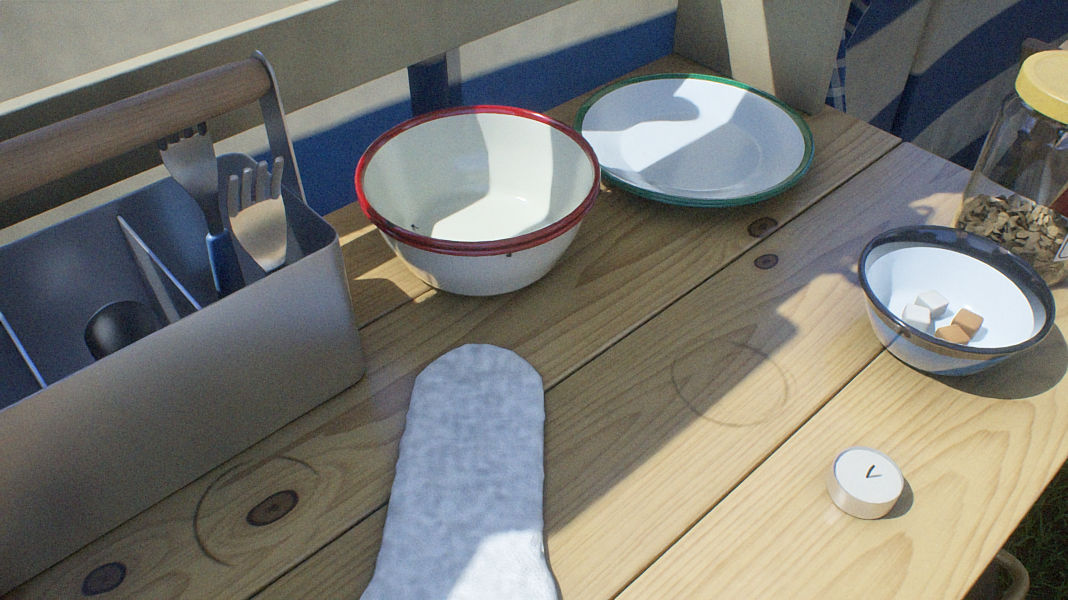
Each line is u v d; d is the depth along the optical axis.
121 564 0.427
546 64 0.772
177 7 0.541
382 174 0.595
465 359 0.525
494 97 0.756
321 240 0.477
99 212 0.469
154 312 0.529
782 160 0.681
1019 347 0.484
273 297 0.435
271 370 0.461
